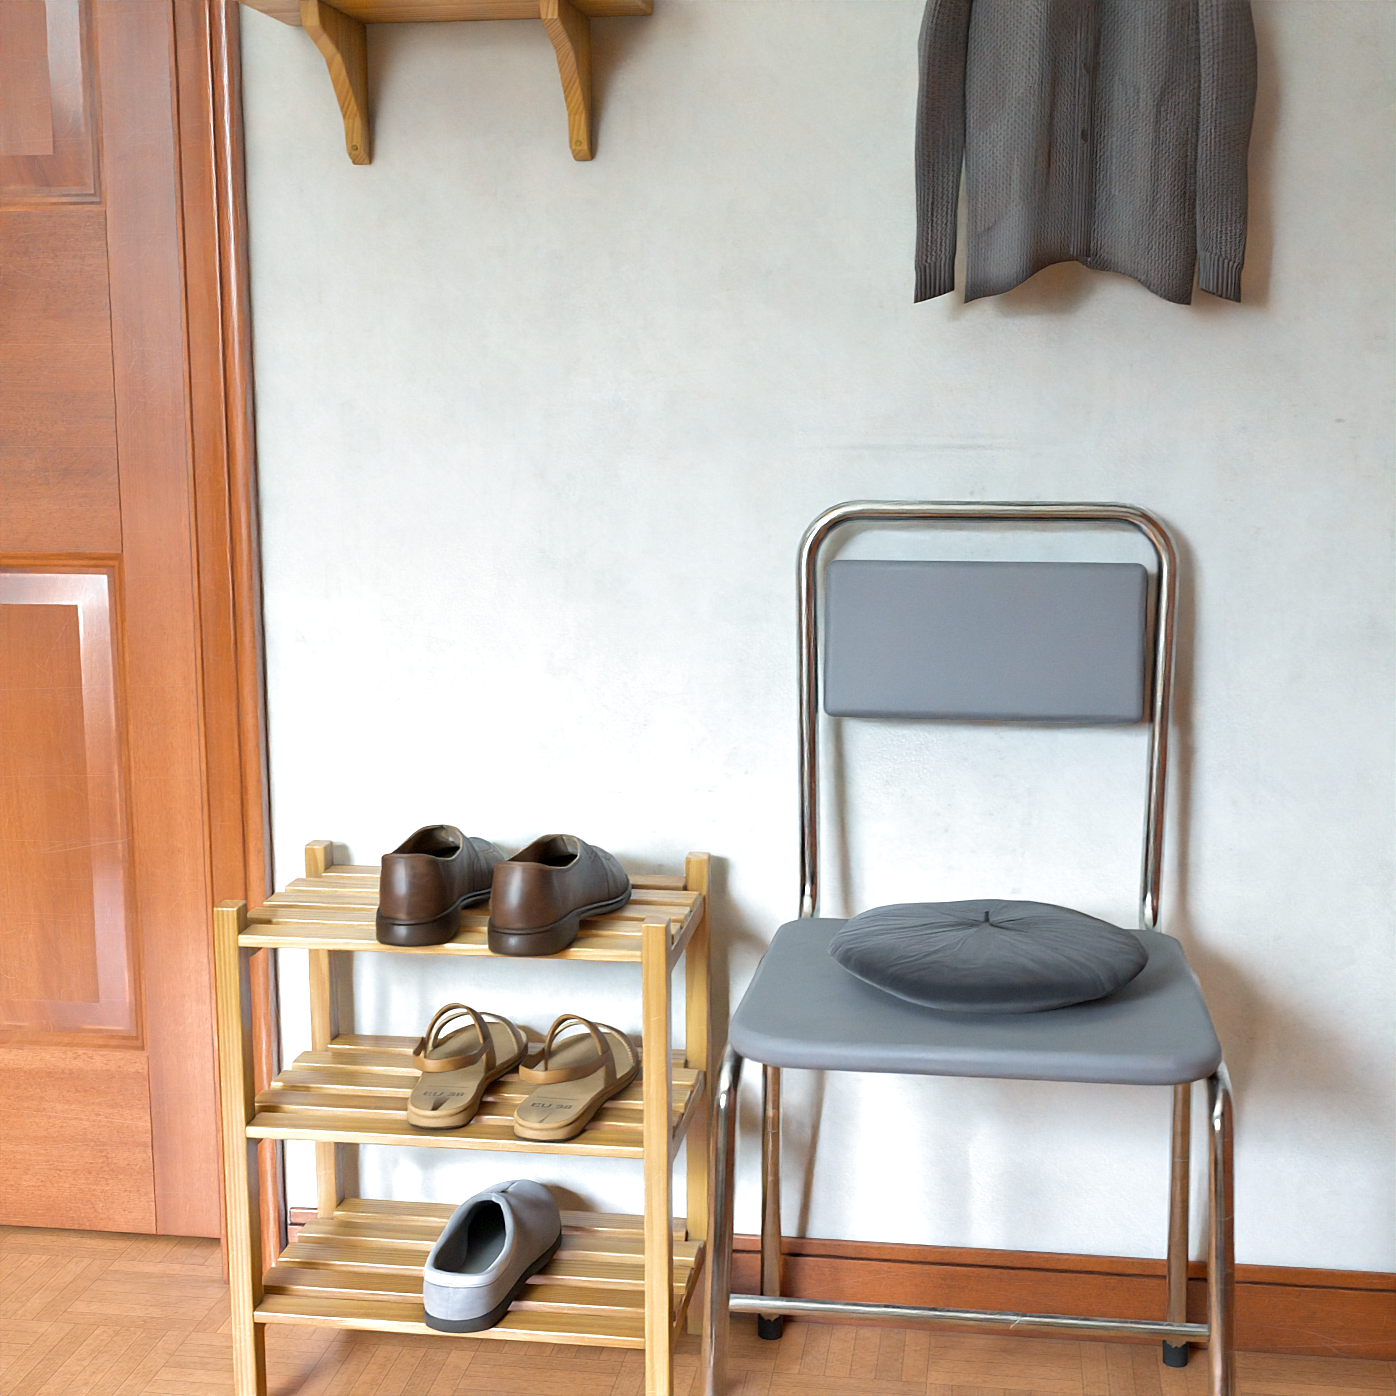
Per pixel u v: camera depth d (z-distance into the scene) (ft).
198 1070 7.415
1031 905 5.855
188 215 6.583
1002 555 6.406
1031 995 5.194
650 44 6.311
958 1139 6.740
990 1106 6.705
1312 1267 6.631
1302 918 6.451
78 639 7.228
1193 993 5.518
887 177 6.270
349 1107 6.214
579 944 5.854
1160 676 6.182
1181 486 6.290
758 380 6.431
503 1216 6.741
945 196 6.011
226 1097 6.052
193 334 6.645
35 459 7.126
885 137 6.252
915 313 6.324
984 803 6.543
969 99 5.988
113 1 6.820
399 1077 6.475
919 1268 6.792
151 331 6.987
